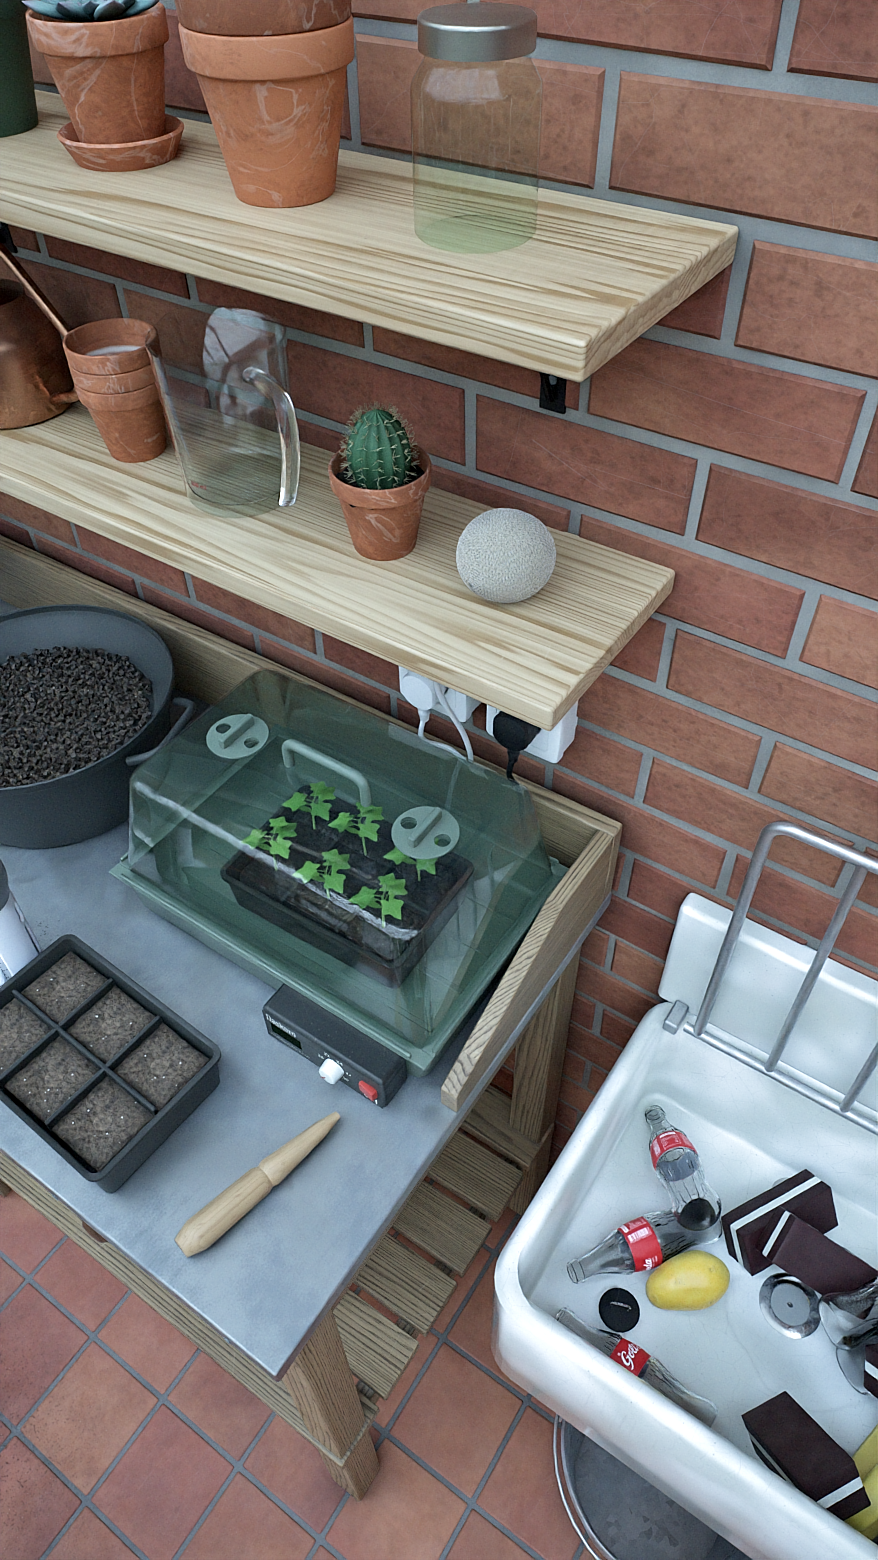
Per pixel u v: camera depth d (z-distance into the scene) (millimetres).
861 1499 886
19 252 1013
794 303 622
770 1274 1107
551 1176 999
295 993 937
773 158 580
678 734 900
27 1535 1387
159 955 1027
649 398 716
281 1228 840
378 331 815
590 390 740
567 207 642
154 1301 1312
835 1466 890
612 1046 1312
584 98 618
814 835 837
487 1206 1390
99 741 1116
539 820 1039
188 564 827
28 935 972
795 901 948
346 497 760
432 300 542
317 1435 1166
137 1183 868
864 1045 980
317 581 791
